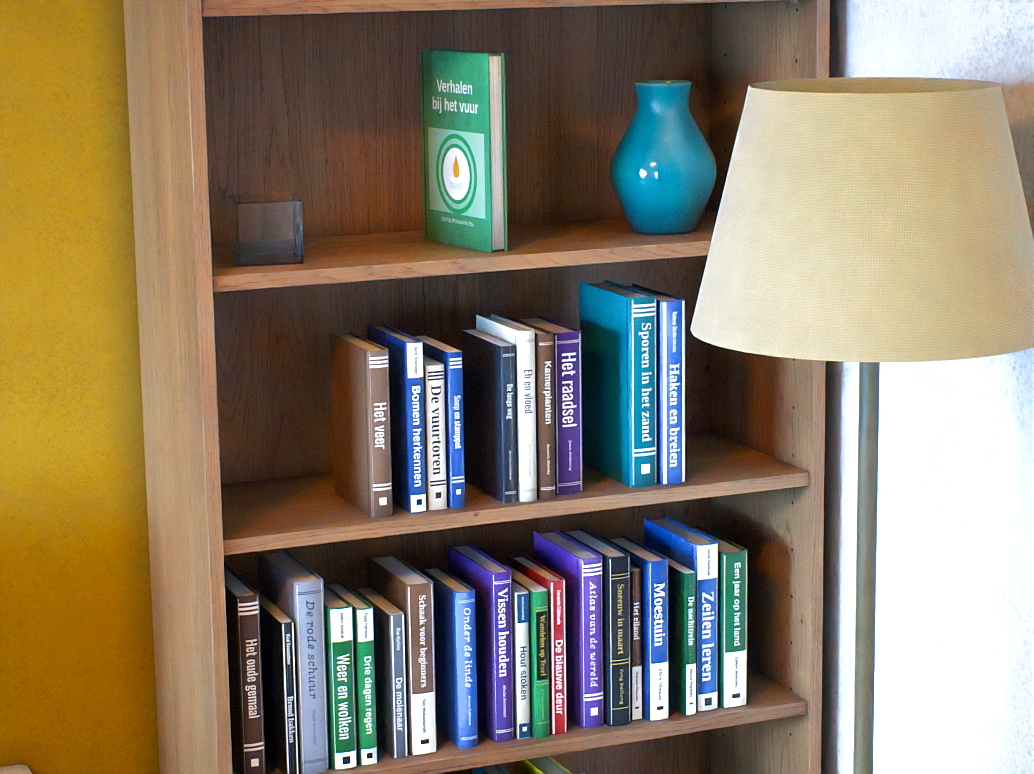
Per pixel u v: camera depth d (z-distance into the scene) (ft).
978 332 7.408
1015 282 7.529
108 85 9.279
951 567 9.052
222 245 9.419
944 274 7.374
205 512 8.700
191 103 8.383
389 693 9.255
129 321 9.482
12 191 9.203
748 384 10.155
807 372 9.657
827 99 7.427
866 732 8.201
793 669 10.003
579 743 9.505
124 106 9.319
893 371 9.322
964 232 7.409
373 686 9.170
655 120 9.464
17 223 9.233
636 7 10.018
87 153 9.294
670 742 10.738
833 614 9.952
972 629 8.952
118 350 9.486
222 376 9.577
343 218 9.663
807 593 9.826
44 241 9.288
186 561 9.050
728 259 7.692
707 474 9.694
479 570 9.435
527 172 9.953
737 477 9.633
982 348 7.410
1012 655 8.713
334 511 9.163
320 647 9.057
